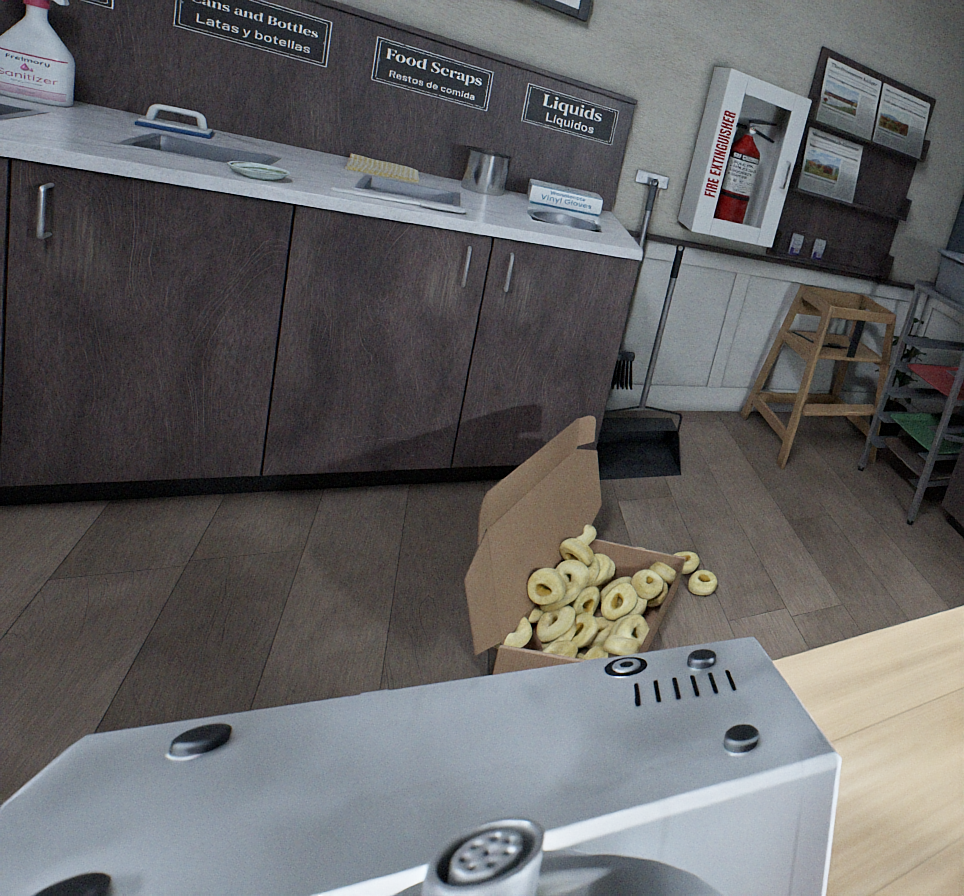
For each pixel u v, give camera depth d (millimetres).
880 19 2691
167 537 1375
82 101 1491
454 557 1572
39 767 943
